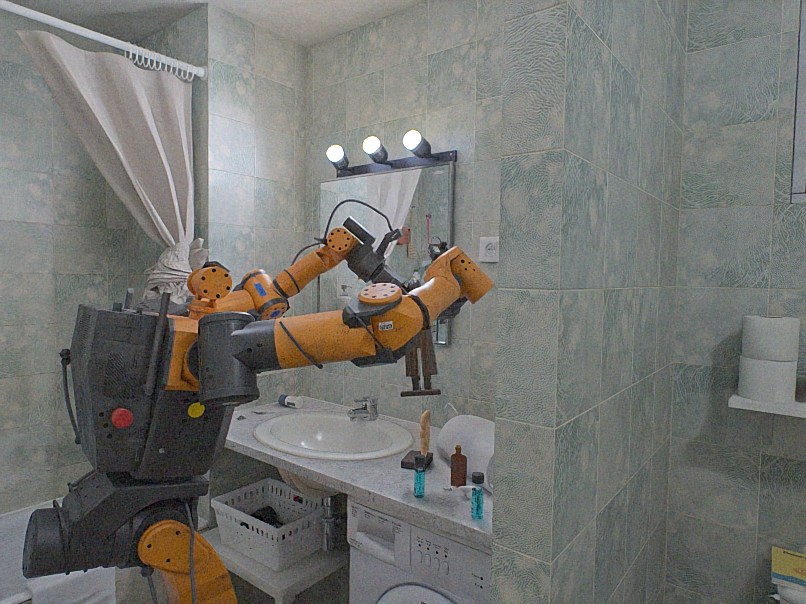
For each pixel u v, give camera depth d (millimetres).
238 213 2054
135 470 952
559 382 772
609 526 1004
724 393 1337
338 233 1366
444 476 1444
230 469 2074
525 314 790
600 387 926
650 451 1245
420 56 1903
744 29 1289
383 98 2018
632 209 1037
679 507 1409
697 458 1379
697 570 1386
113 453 912
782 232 1253
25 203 2062
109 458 912
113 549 951
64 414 2202
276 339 868
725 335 1332
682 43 1333
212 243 1971
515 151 792
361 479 1414
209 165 1948
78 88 1596
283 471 1662
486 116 1742
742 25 1291
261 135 2123
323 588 2311
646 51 1069
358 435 1929
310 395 2330
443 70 1843
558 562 800
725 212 1325
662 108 1196
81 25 2112
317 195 2266
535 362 782
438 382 1893
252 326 884
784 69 1242
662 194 1231
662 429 1338
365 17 2009
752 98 1283
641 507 1198
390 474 1452
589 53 813
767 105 1264
